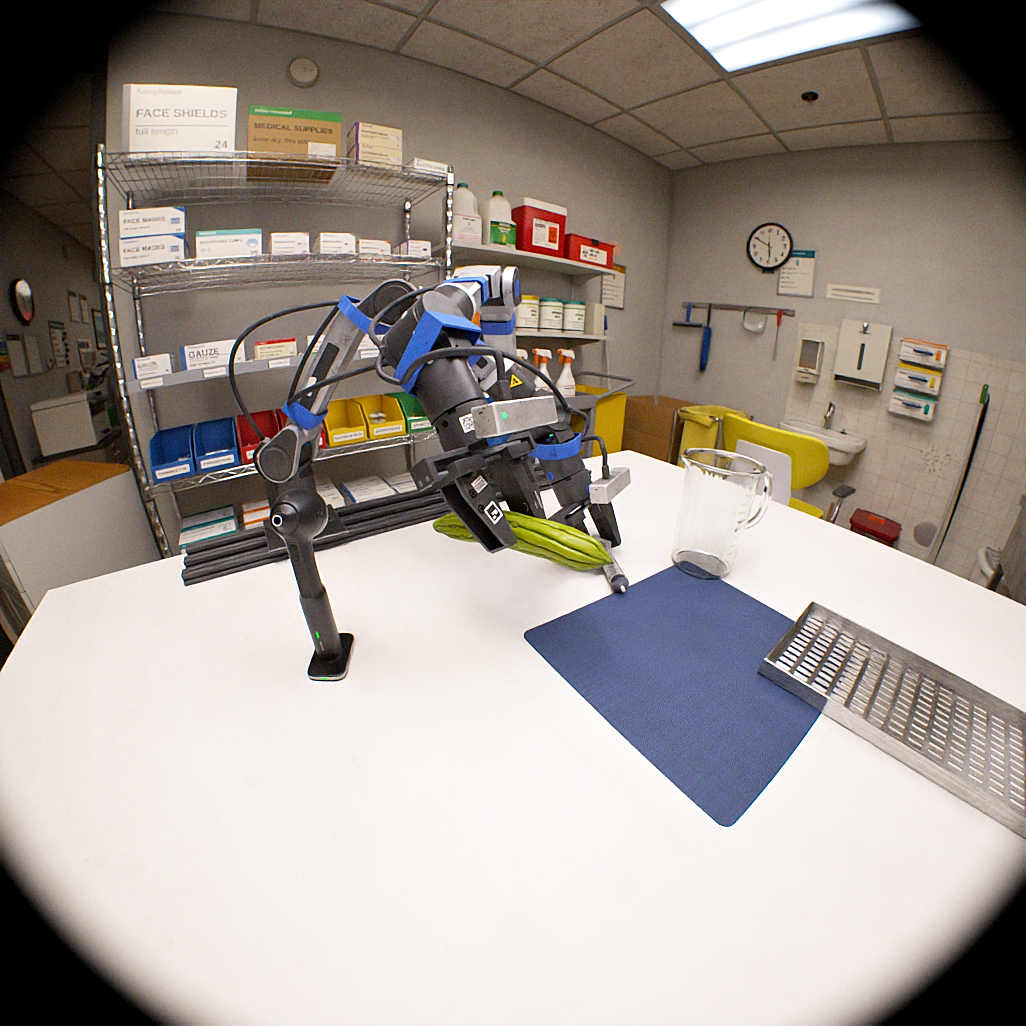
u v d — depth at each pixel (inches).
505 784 11.13
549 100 62.26
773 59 38.65
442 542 25.40
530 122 64.93
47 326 74.12
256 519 49.85
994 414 50.73
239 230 35.93
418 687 14.71
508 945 6.75
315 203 50.30
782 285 80.68
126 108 22.51
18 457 58.84
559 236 68.94
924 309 57.01
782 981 5.22
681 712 13.59
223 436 51.28
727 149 72.73
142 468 37.28
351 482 65.40
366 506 28.44
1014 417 47.59
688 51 41.70
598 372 102.16
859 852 7.66
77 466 50.66
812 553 24.69
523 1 34.64
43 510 36.66
